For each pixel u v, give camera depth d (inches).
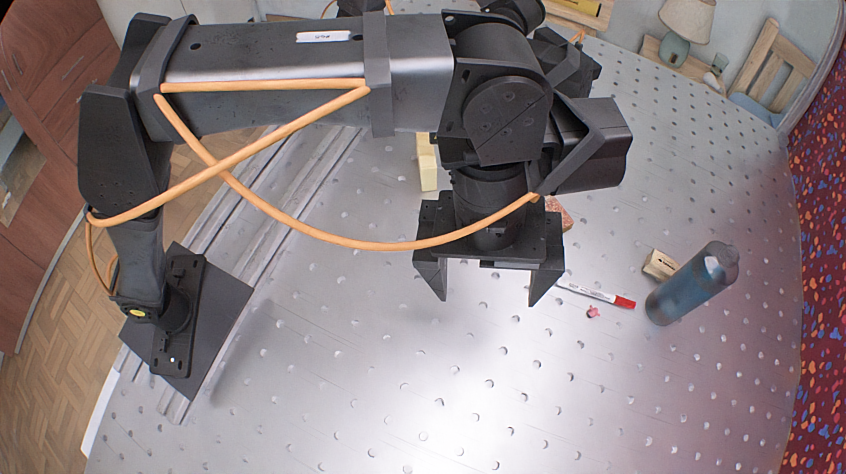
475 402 20.04
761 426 17.92
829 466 10.45
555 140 10.05
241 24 7.31
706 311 21.82
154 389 19.89
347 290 22.92
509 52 7.56
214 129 7.54
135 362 19.21
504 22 8.37
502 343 21.45
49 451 43.05
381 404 20.04
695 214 25.10
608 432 18.97
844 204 17.67
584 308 22.23
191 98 6.63
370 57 7.00
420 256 14.90
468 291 22.83
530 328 21.79
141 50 7.10
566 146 10.02
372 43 7.21
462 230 9.72
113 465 17.23
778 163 27.88
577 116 9.61
